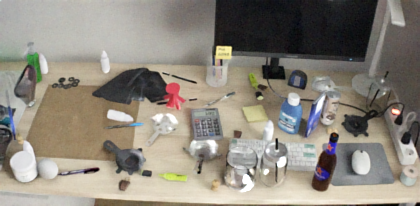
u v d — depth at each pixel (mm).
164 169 1566
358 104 1839
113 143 1601
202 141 1667
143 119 1738
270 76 1932
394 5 1540
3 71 1922
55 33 1921
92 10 1851
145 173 1531
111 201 2349
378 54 1859
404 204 1593
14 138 1618
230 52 1660
